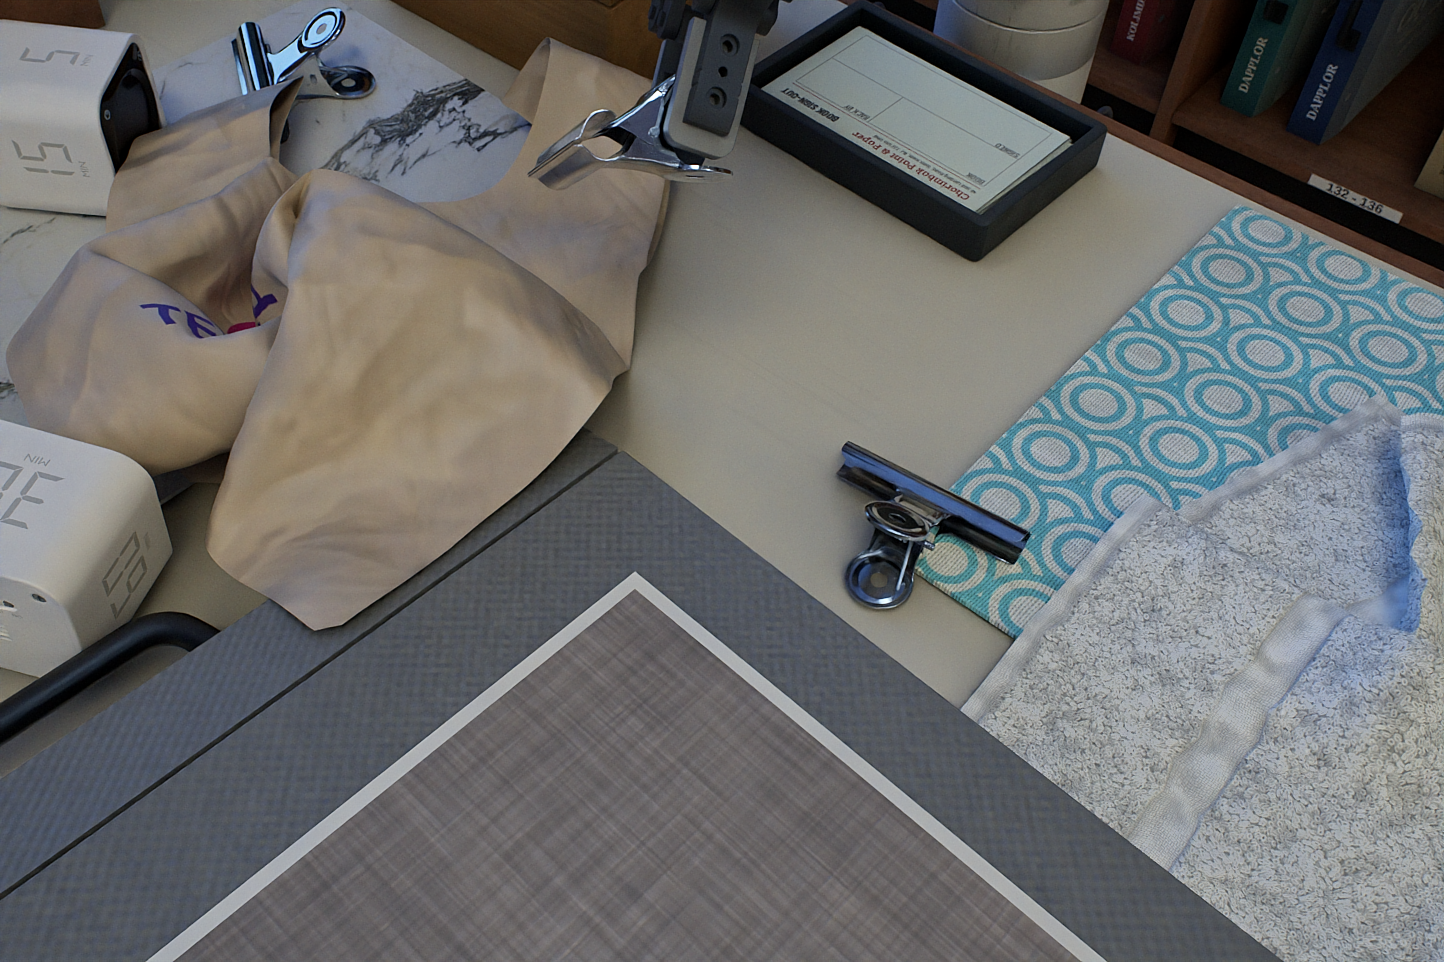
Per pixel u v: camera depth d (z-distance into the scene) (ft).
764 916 1.343
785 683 1.508
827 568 1.816
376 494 1.650
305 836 1.373
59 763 1.431
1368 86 6.131
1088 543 1.849
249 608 1.734
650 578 1.585
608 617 1.546
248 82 2.320
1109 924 1.362
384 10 2.545
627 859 1.372
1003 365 2.066
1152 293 2.161
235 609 1.732
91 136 2.014
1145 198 2.323
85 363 1.686
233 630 1.540
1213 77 6.400
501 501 1.638
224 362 1.654
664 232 2.214
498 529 1.619
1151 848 1.580
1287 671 1.687
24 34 2.074
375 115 2.339
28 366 1.725
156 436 1.668
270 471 1.634
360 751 1.433
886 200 2.254
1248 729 1.665
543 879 1.355
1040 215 2.285
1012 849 1.403
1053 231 2.261
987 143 2.307
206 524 1.811
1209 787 1.627
